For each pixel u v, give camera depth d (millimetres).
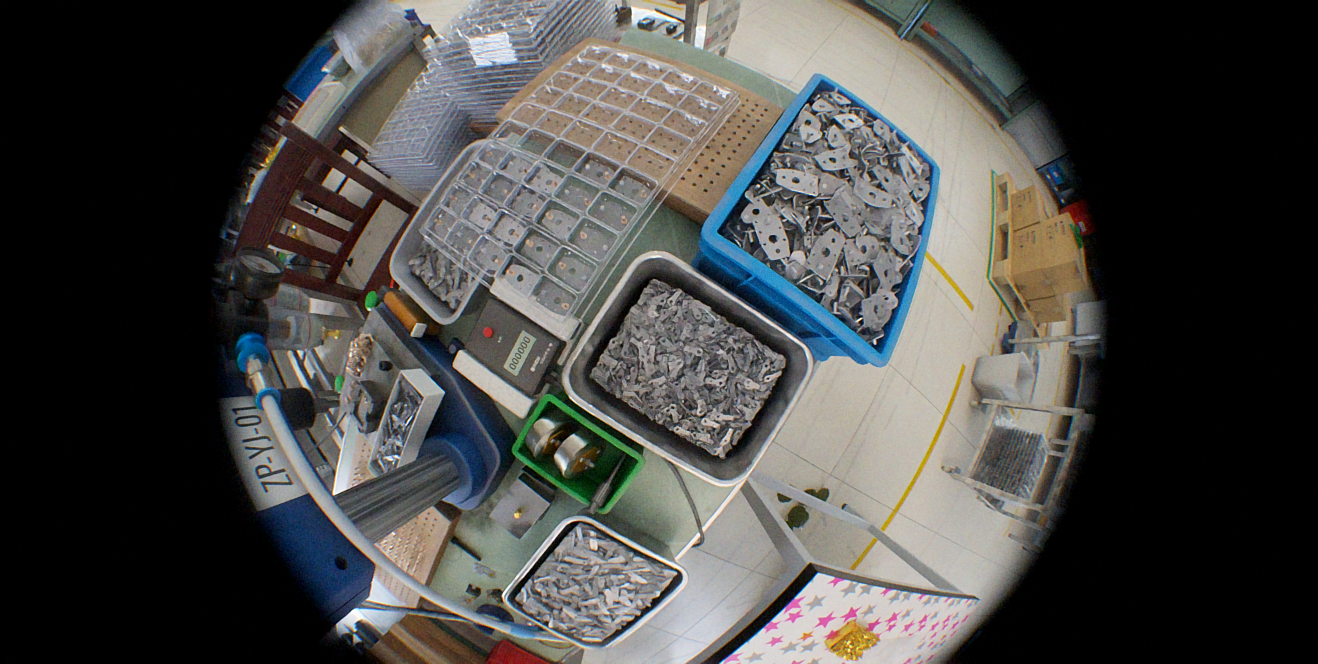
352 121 500
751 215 244
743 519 1031
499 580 310
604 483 279
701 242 263
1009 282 1033
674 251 356
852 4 1413
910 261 244
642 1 1315
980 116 1311
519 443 275
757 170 241
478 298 324
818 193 239
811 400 1078
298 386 415
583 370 310
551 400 280
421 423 245
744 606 980
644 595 253
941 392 1079
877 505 1029
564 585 251
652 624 968
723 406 301
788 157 247
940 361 1094
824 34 1311
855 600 280
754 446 285
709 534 1024
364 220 552
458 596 302
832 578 287
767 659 269
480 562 312
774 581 995
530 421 277
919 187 246
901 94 1267
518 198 287
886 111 1238
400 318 283
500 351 297
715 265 297
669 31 694
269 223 279
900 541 1002
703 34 713
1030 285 904
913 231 246
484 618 172
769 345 331
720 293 289
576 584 254
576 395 277
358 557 84
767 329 297
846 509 991
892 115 1236
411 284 303
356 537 85
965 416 1066
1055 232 671
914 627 263
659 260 296
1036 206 824
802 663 265
